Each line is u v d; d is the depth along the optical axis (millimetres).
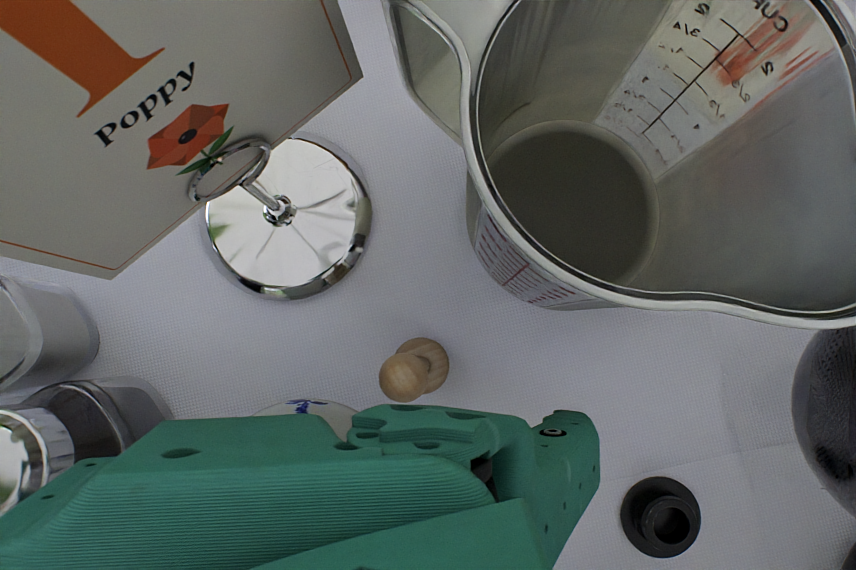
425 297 282
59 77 131
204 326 283
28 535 82
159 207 200
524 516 72
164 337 283
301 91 202
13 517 90
